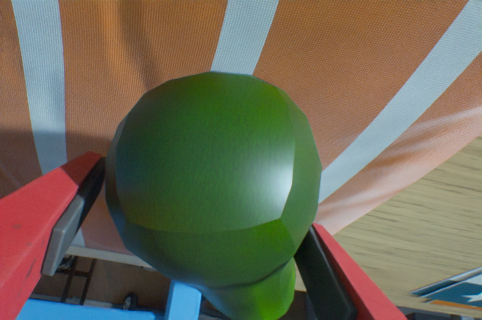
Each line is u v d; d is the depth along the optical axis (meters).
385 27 0.087
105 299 3.538
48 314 0.405
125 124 0.069
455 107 0.106
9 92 0.120
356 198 0.150
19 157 0.151
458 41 0.089
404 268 0.214
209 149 0.059
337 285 0.074
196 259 0.062
